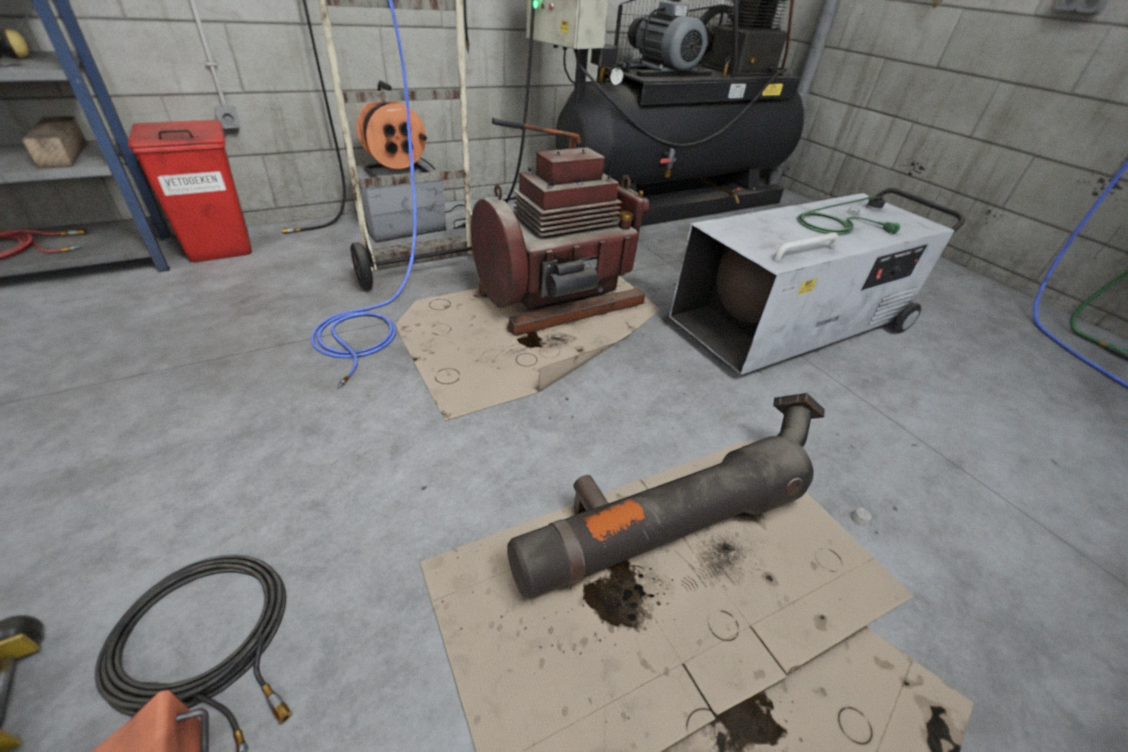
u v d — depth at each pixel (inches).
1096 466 63.63
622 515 45.07
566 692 39.31
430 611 43.71
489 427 61.09
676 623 44.05
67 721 35.92
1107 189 81.69
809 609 45.83
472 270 90.61
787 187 138.66
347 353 69.48
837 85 120.33
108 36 74.55
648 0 109.76
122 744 31.67
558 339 75.89
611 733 37.40
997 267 102.39
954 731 39.38
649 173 104.77
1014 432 67.48
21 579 43.25
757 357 69.27
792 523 53.02
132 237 82.61
